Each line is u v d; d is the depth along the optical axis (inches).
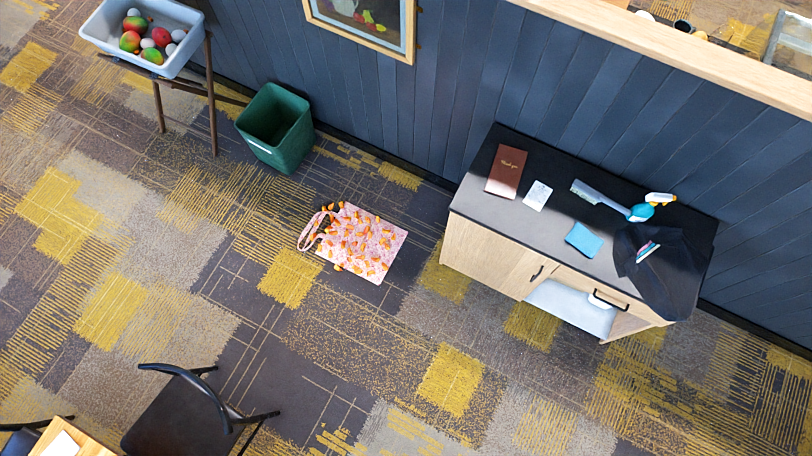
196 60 128.89
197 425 87.83
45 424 94.81
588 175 84.26
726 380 106.45
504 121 87.21
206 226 120.07
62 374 108.83
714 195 77.14
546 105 78.22
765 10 139.76
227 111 130.85
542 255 81.08
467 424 104.33
